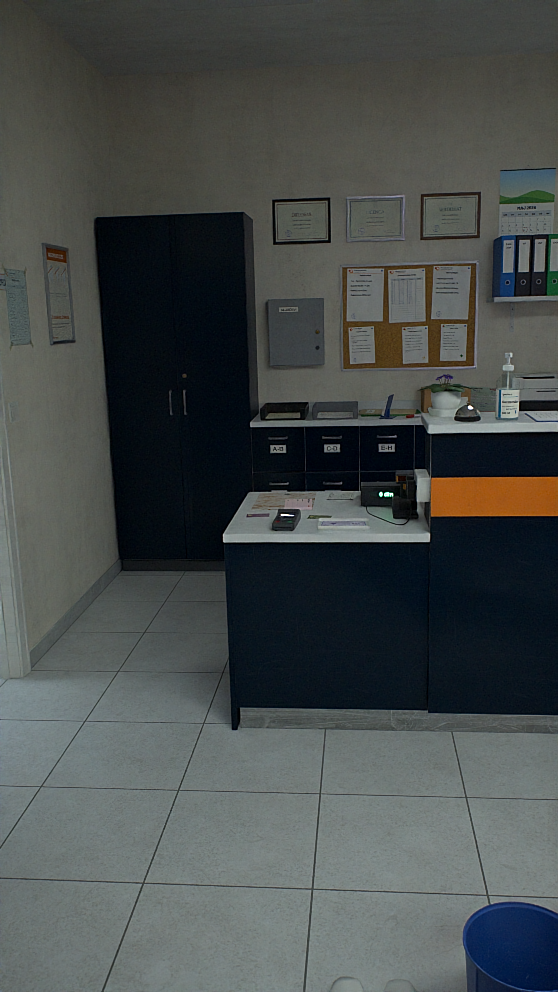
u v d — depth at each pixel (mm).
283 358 4950
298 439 4683
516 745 2911
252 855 2356
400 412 4821
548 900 2147
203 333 4630
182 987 1899
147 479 4839
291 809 2570
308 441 4680
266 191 4837
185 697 3343
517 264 4528
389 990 1823
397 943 2014
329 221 4828
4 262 3422
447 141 4696
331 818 2519
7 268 3451
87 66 4485
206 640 3924
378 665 2963
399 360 4969
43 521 3827
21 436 3584
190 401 4719
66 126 4157
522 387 4555
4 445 3385
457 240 4806
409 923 2079
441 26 4088
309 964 1957
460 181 4736
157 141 4828
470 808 2551
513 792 2629
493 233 4781
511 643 2882
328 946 2011
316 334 4903
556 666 2886
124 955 1999
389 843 2393
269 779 2738
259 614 2959
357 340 4963
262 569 2922
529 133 4651
